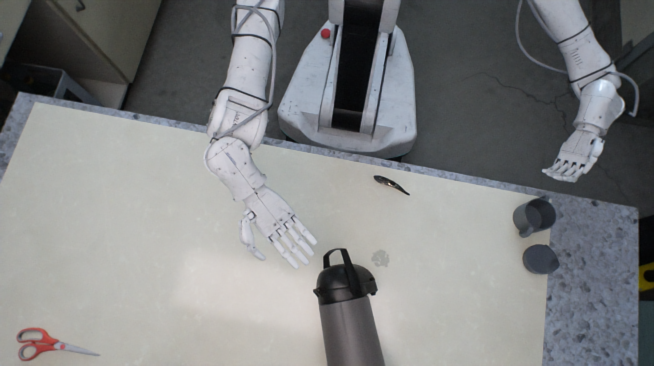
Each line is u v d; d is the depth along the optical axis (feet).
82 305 3.077
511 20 6.741
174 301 3.097
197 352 3.002
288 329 3.057
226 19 6.660
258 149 3.438
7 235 3.211
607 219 3.325
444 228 3.280
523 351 3.037
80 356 2.979
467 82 6.411
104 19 5.049
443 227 3.283
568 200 3.363
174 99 6.258
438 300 3.129
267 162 3.408
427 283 3.162
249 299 3.111
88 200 3.298
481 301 3.131
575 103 6.345
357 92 4.382
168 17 6.657
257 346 3.021
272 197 2.520
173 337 3.028
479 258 3.220
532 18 6.760
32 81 4.734
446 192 3.361
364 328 2.703
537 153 6.108
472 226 3.288
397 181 3.380
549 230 3.288
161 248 3.204
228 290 3.126
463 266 3.201
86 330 3.029
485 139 6.155
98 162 3.387
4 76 4.705
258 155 3.423
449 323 3.085
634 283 3.187
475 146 6.122
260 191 2.457
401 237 3.256
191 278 3.146
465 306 3.120
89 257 3.175
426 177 3.393
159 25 6.613
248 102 2.376
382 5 3.543
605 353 3.043
